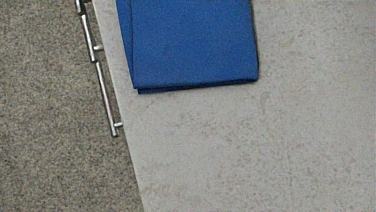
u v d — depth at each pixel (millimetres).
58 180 2063
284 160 1079
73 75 2166
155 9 1155
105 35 1154
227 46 1129
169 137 1096
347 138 1087
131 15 1155
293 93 1113
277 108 1106
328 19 1151
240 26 1139
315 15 1154
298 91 1114
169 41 1135
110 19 1163
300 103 1107
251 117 1102
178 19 1147
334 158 1077
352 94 1109
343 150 1081
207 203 1061
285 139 1089
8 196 2052
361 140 1085
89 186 2054
